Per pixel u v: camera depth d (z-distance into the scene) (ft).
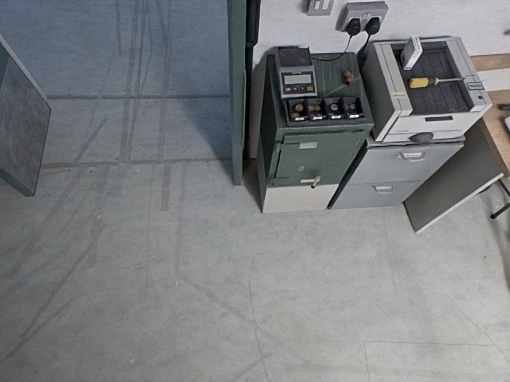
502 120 4.672
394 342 5.647
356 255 6.256
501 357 5.664
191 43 8.460
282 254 6.182
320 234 6.399
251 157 7.069
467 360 5.609
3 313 5.552
